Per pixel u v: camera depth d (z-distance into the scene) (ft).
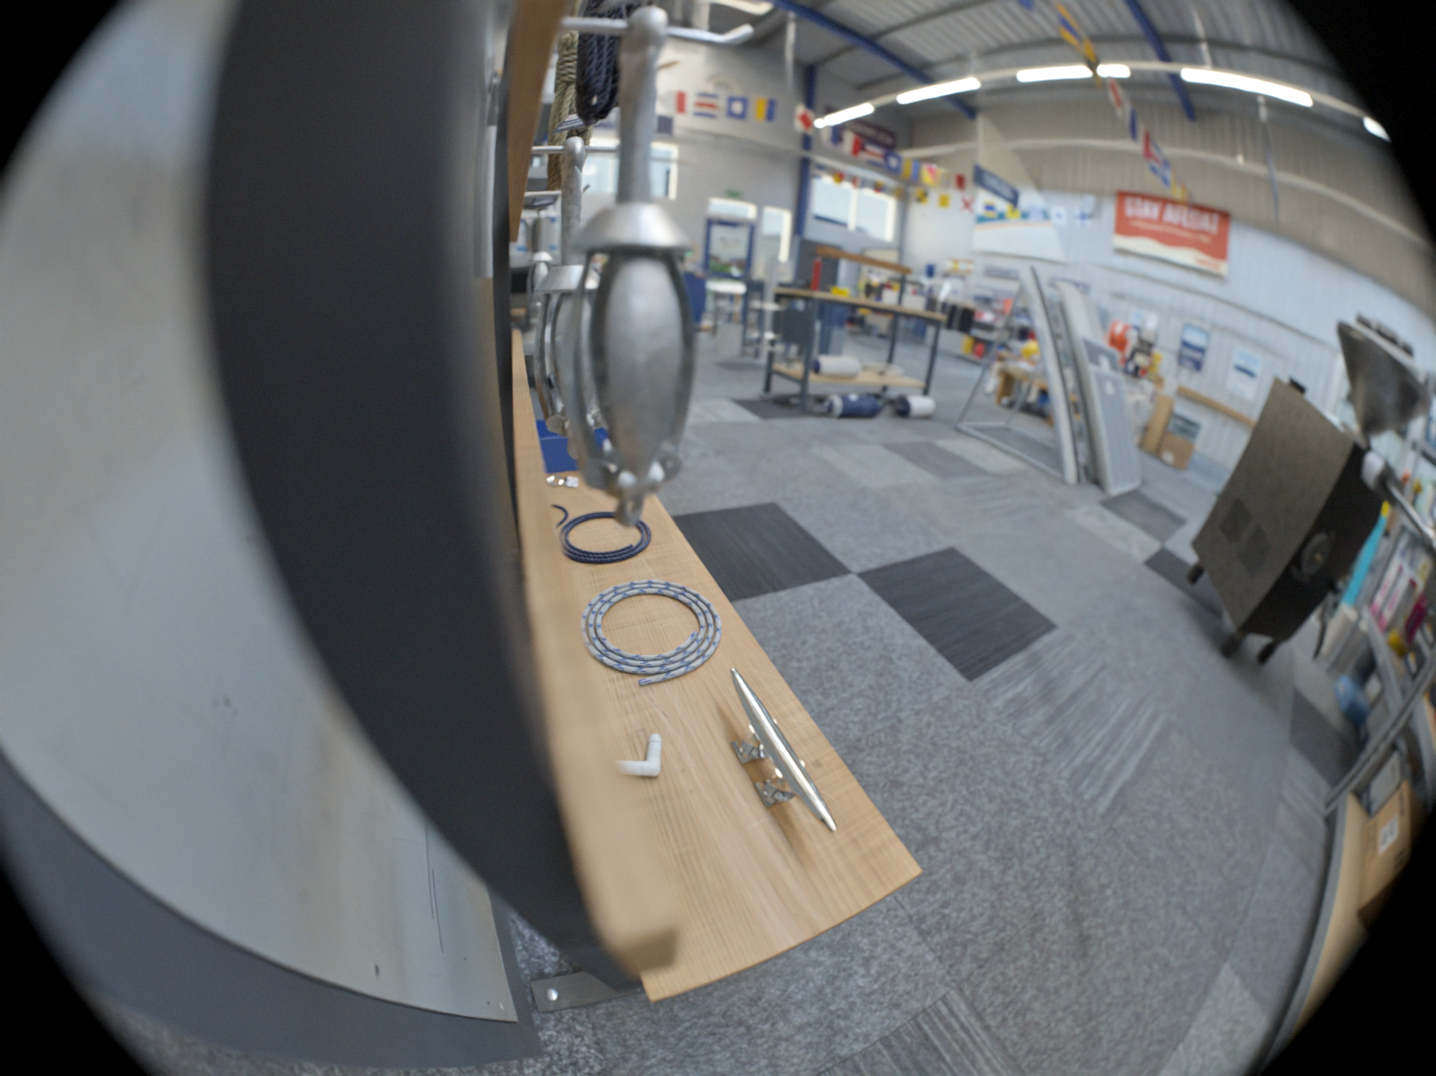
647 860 0.283
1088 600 4.151
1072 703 2.887
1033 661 3.353
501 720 0.262
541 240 2.662
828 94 23.082
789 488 6.165
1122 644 3.469
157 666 0.294
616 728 1.474
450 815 0.292
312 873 0.480
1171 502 7.590
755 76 21.155
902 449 8.141
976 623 3.824
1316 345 6.657
